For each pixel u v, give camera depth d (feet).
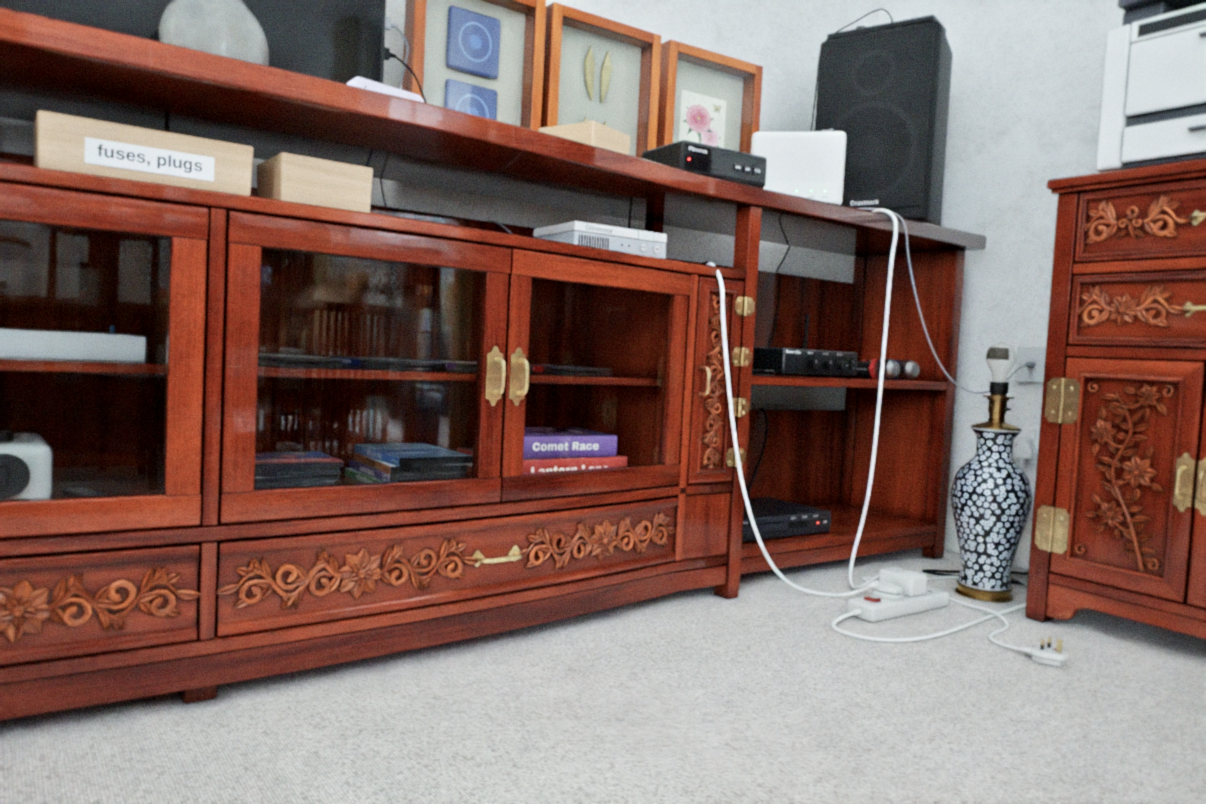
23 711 3.239
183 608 3.528
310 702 3.724
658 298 5.510
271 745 3.316
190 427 3.478
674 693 4.027
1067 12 6.789
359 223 3.826
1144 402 5.005
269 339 4.908
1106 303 5.179
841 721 3.808
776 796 3.123
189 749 3.251
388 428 5.354
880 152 6.702
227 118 3.955
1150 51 4.985
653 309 5.550
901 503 7.395
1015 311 7.106
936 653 4.782
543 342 5.954
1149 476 4.978
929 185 6.534
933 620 5.406
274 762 3.185
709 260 7.217
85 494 3.924
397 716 3.629
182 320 3.433
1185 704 4.215
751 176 5.500
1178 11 4.879
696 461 5.390
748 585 6.017
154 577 3.444
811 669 4.434
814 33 7.742
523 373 4.426
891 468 7.481
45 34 3.084
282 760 3.203
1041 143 6.946
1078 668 4.655
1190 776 3.449
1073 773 3.423
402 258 3.959
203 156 3.652
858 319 7.766
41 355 3.625
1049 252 6.883
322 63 4.454
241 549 3.624
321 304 5.063
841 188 6.128
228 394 3.551
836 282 7.650
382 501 3.985
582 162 4.541
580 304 6.107
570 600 4.773
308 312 5.023
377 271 5.242
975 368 7.388
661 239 5.229
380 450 4.838
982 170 7.356
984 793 3.224
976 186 7.399
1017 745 3.654
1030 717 3.959
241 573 3.631
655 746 3.473
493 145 4.220
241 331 3.563
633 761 3.335
